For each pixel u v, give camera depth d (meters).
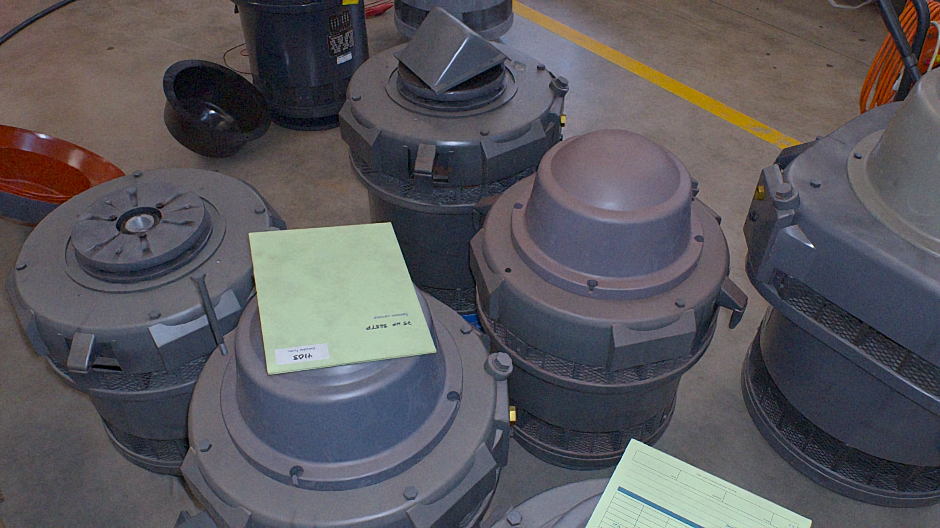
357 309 1.109
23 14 3.801
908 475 1.624
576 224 1.423
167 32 3.652
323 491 1.138
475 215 1.759
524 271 1.518
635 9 3.884
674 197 1.437
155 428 1.647
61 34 3.633
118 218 1.557
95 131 2.994
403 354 1.055
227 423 1.192
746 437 1.943
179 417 1.630
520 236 1.552
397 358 1.122
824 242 1.405
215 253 1.550
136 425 1.647
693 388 2.061
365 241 1.229
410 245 1.969
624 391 1.537
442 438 1.208
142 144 2.927
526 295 1.473
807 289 1.526
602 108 3.150
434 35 1.786
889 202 1.407
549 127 1.815
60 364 1.505
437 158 1.721
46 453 1.890
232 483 1.146
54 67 3.386
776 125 3.064
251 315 1.185
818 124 3.073
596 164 1.427
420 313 1.122
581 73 3.372
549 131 1.819
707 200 2.688
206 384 1.287
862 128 1.632
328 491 1.138
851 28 3.747
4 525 1.744
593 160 1.434
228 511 1.138
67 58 3.450
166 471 1.754
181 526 1.335
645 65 3.434
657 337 1.435
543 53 3.512
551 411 1.687
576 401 1.633
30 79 3.304
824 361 1.574
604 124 3.057
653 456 0.890
